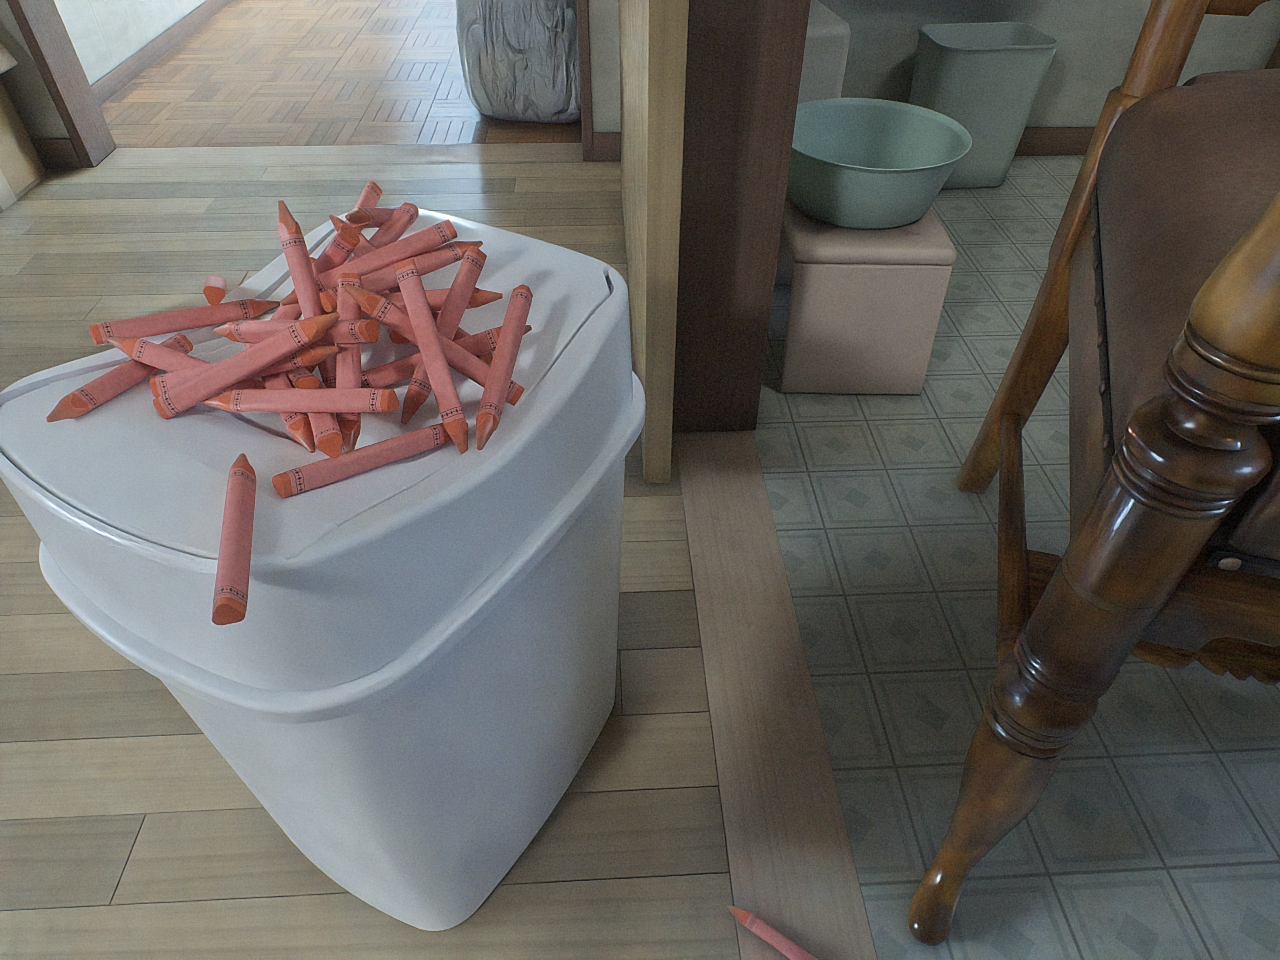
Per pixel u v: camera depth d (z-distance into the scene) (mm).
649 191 751
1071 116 1749
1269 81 575
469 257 433
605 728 767
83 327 1261
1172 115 565
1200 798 722
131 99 2014
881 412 1123
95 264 1407
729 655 828
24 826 694
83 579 390
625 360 498
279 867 671
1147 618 400
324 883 662
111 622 403
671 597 882
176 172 1693
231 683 378
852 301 1065
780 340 1252
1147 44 611
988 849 593
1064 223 721
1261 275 289
